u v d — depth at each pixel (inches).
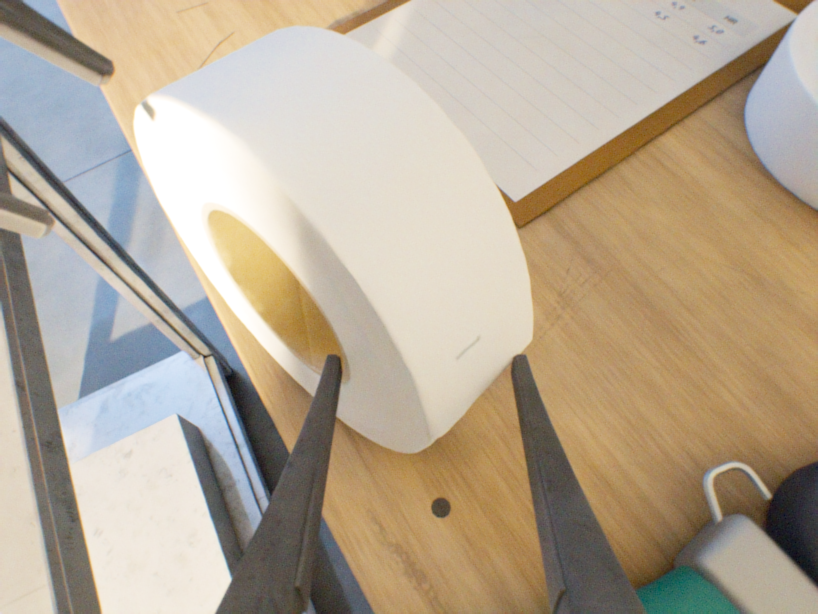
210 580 32.31
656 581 8.81
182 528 33.74
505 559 9.64
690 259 12.19
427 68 15.26
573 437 10.55
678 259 12.21
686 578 8.50
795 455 10.15
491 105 14.47
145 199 58.75
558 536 5.15
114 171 60.87
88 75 6.37
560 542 5.10
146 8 17.55
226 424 40.75
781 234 12.36
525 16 16.06
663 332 11.43
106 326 51.86
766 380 10.84
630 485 10.09
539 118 14.17
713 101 14.33
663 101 14.21
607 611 4.56
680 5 15.94
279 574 4.90
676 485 10.04
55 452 15.43
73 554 14.00
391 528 9.98
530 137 13.89
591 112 14.17
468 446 10.58
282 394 11.28
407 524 10.00
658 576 9.37
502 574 9.53
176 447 36.11
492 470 10.35
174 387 42.33
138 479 35.27
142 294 34.66
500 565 9.60
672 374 11.01
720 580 8.28
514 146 13.78
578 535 5.13
